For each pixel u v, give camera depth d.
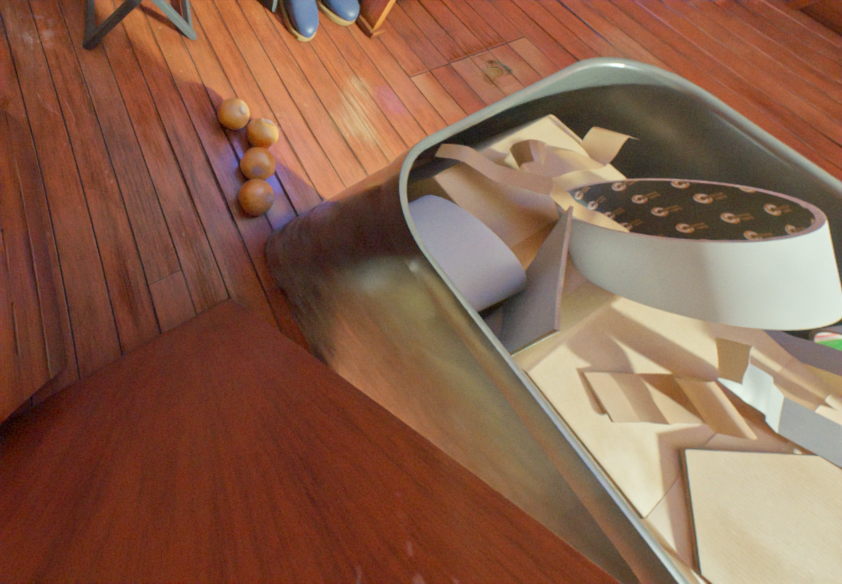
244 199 0.636
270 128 0.693
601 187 0.244
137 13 0.892
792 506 0.178
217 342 0.371
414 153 0.218
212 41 0.880
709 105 0.262
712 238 0.225
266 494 0.140
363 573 0.101
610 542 0.175
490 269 0.207
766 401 0.184
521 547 0.093
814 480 0.182
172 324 0.589
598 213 0.239
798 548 0.172
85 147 0.712
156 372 0.371
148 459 0.208
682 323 0.214
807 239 0.171
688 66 0.998
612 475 0.179
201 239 0.655
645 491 0.178
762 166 0.255
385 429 0.145
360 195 0.270
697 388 0.183
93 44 0.808
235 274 0.634
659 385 0.194
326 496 0.128
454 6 1.031
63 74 0.785
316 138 0.786
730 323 0.186
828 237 0.174
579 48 0.996
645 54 1.006
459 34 0.982
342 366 0.446
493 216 0.254
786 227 0.196
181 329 0.537
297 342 0.599
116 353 0.564
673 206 0.231
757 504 0.177
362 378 0.392
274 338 0.301
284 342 0.282
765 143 0.251
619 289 0.212
